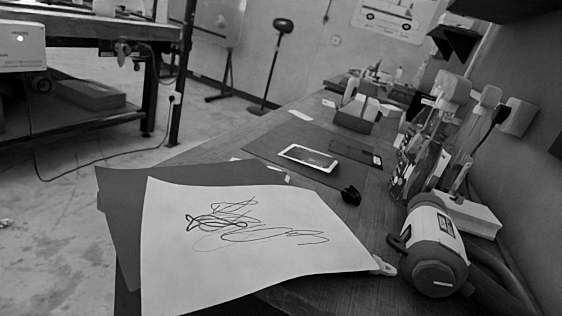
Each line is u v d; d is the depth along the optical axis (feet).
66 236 4.583
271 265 1.190
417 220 1.463
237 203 1.564
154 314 1.081
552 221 1.707
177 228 1.288
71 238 4.576
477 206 2.102
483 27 5.134
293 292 1.158
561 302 1.425
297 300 1.152
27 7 4.678
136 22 6.150
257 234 1.354
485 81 3.894
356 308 1.170
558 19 2.592
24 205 4.891
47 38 4.906
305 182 1.999
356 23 11.554
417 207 1.660
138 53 6.313
